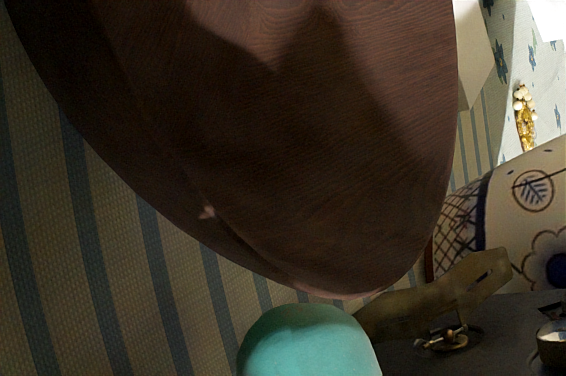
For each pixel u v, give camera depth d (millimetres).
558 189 321
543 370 240
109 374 197
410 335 266
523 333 262
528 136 534
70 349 188
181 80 231
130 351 204
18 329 176
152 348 211
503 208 335
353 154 253
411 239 227
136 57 216
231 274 244
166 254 221
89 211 199
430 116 263
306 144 251
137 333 207
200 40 241
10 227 178
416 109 264
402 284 345
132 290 208
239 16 260
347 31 273
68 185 194
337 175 246
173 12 232
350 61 270
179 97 229
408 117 263
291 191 234
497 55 511
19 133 183
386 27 275
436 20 275
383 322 300
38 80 190
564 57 683
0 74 180
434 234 358
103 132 149
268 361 126
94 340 195
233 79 253
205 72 241
